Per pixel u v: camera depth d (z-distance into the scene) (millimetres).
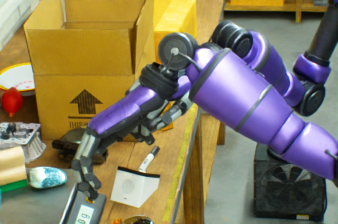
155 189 2087
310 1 5417
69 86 2255
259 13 5534
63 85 2256
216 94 1646
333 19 2335
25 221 1906
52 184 2012
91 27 2593
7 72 2697
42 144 2304
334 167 1643
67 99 2276
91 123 1730
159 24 2716
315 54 2370
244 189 3624
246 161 3835
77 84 2249
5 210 1951
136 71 2235
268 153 3297
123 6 2551
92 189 1753
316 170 1656
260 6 5378
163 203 2035
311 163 1647
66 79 2245
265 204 3393
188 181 2953
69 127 2319
